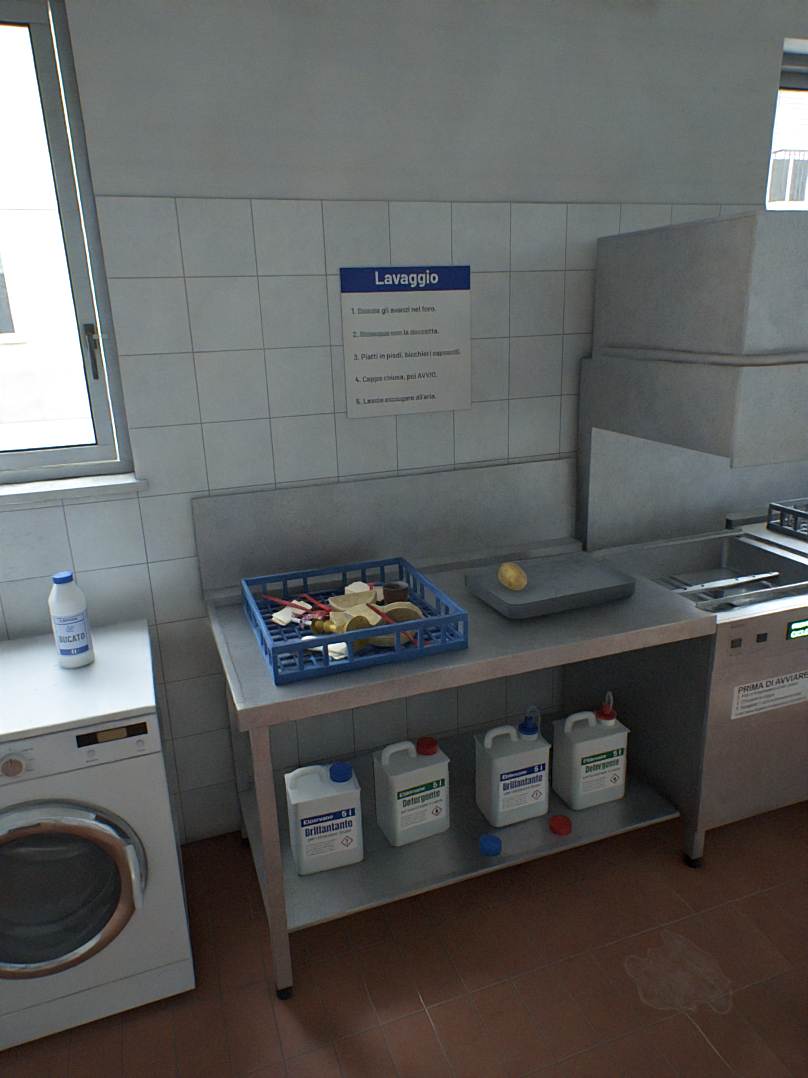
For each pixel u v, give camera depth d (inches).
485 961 80.29
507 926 84.67
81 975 72.66
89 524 84.65
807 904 86.56
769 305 72.46
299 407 89.19
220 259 81.92
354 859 82.68
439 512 98.60
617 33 90.49
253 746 67.85
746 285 71.63
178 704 94.03
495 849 83.12
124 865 69.05
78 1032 74.14
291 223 83.41
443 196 88.57
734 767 88.31
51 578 84.83
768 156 102.08
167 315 81.61
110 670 74.59
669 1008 74.45
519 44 86.92
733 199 102.02
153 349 82.04
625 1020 73.34
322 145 82.59
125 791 69.12
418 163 86.59
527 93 88.72
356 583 87.73
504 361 96.65
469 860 82.83
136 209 77.94
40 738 65.01
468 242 90.84
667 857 94.33
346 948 82.50
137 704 67.84
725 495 110.81
